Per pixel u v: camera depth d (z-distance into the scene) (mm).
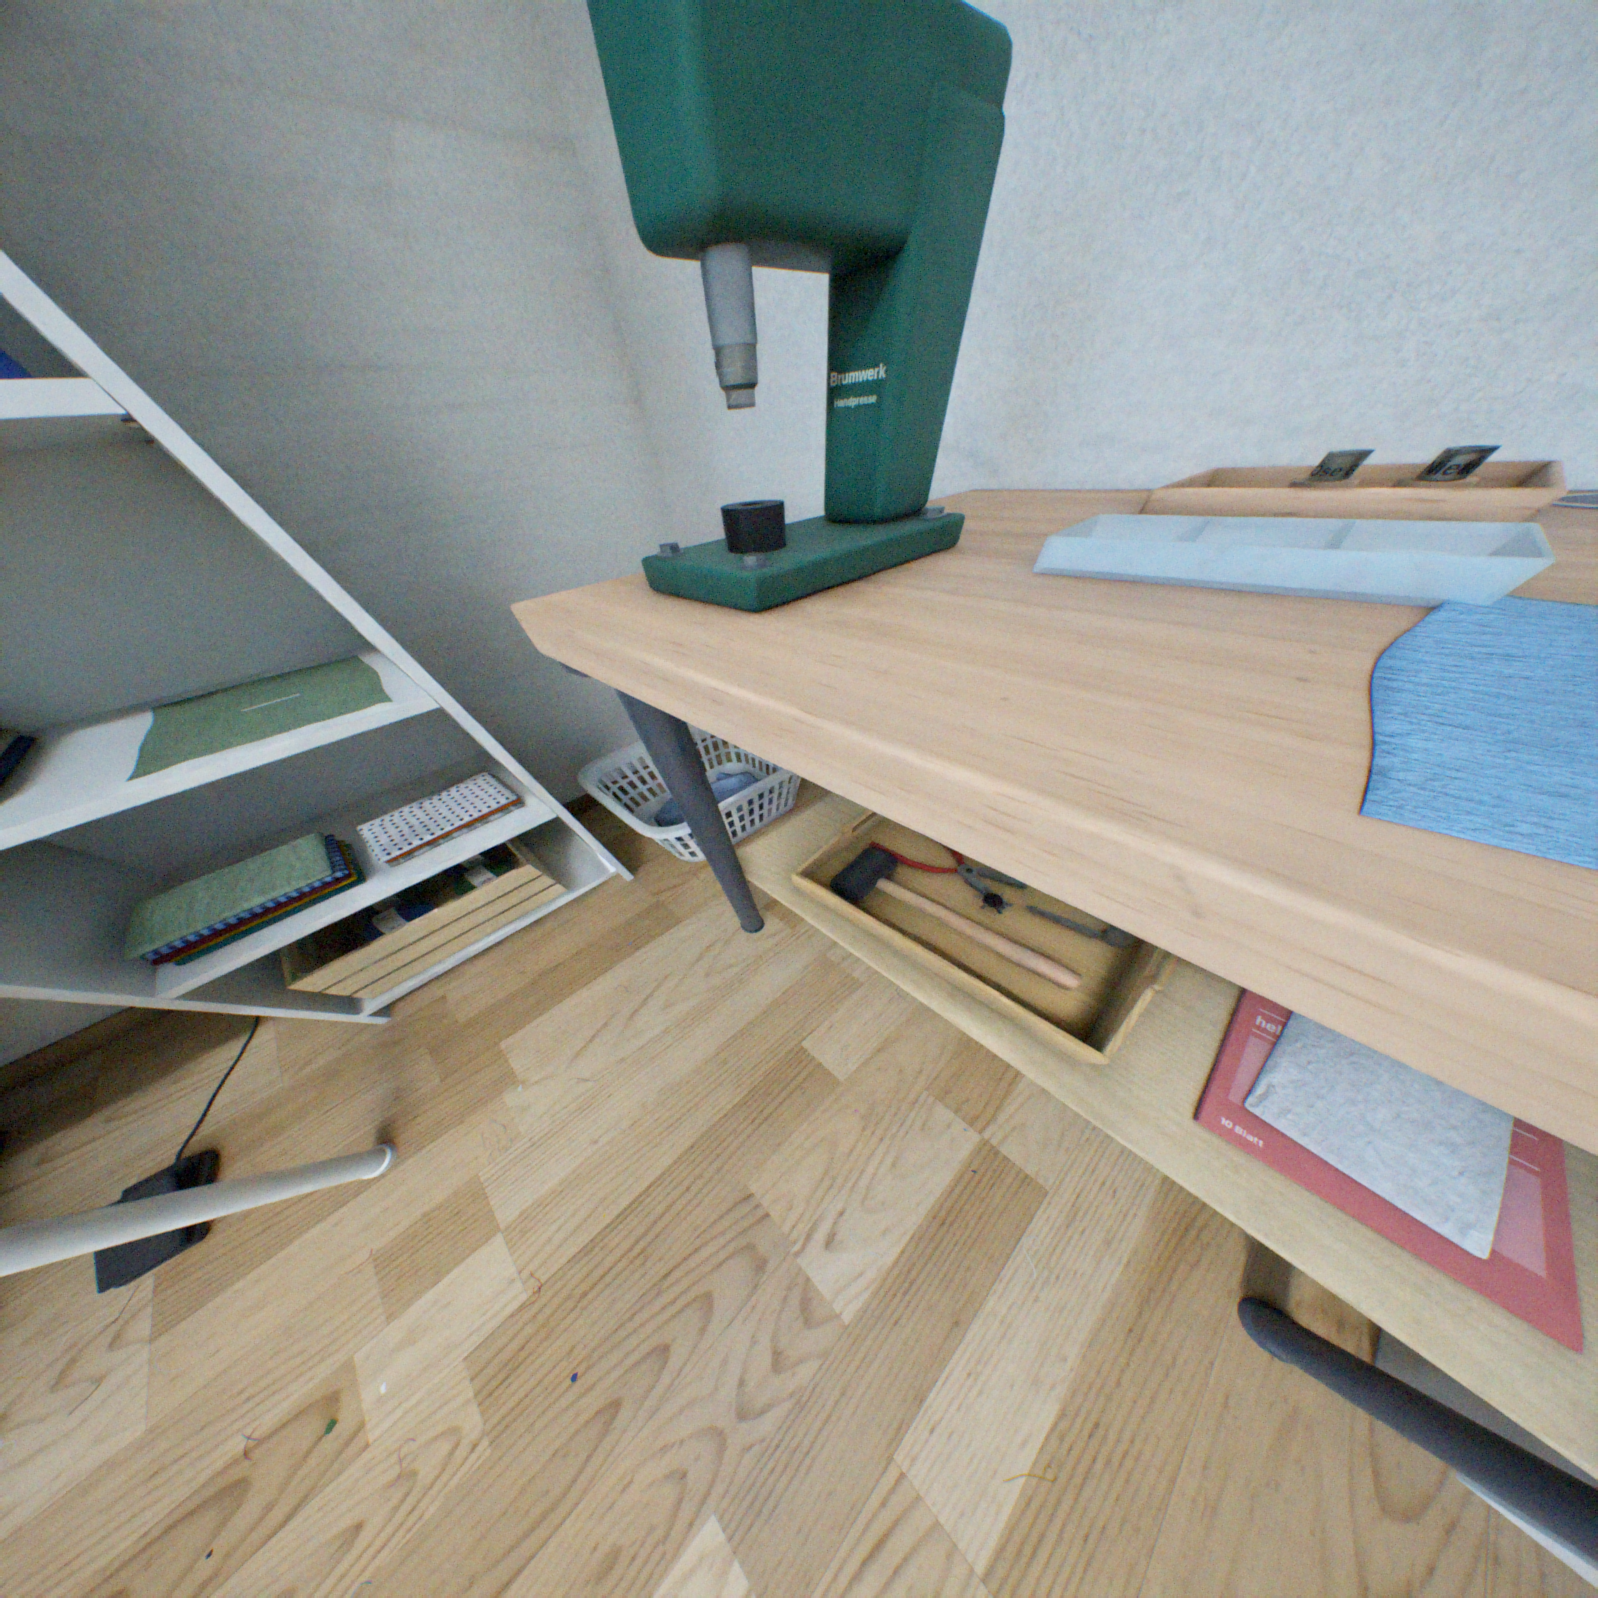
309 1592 391
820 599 216
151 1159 655
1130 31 258
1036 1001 458
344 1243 567
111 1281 533
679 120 114
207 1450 453
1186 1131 373
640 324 592
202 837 667
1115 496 364
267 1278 548
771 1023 733
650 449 735
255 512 324
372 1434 453
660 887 975
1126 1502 393
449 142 443
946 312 188
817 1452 424
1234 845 82
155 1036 803
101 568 459
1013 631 167
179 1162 620
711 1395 454
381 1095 697
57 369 380
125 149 357
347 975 680
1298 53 234
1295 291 281
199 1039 792
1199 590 184
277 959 699
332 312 464
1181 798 93
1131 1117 383
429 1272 540
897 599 207
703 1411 447
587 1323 499
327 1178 547
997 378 400
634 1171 599
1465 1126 354
